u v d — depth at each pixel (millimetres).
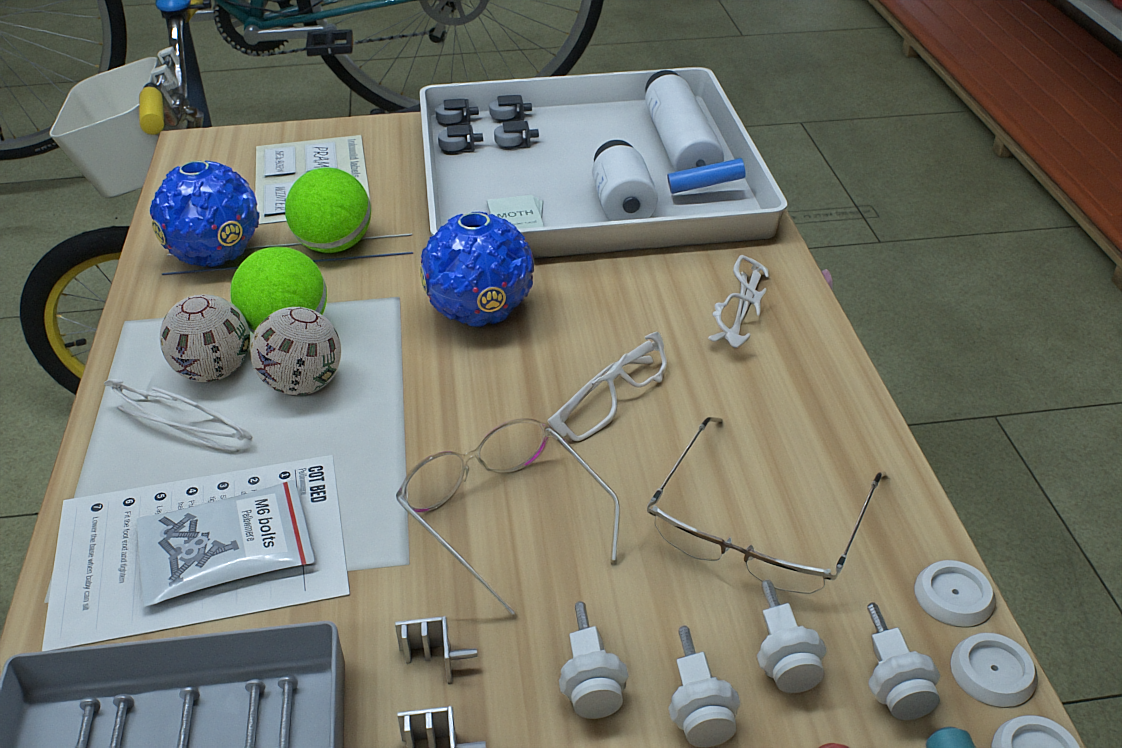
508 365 980
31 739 689
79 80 3219
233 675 726
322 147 1297
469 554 809
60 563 804
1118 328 2232
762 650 706
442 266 971
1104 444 1967
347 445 901
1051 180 2584
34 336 1886
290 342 902
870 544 812
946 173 2730
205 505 829
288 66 3270
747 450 892
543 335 1013
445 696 715
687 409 931
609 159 1150
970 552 805
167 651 709
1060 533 1804
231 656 721
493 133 1315
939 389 2090
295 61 3297
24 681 707
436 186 1198
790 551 808
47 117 3033
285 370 904
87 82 1739
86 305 2334
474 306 973
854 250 2464
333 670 684
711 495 853
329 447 900
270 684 720
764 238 1131
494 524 832
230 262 1113
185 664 720
